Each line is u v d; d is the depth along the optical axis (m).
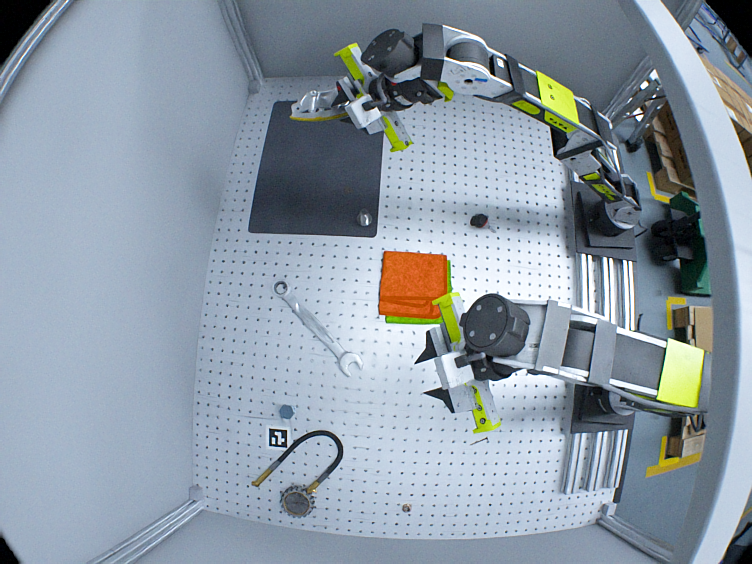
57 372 0.363
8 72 0.141
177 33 0.503
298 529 0.753
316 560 0.614
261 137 0.903
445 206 0.873
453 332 0.507
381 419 0.799
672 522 1.477
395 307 0.824
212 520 0.710
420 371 0.815
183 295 0.740
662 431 1.578
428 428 0.796
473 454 0.786
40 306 0.331
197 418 0.794
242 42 0.748
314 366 0.816
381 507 0.767
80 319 0.417
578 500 0.762
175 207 0.665
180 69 0.560
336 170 0.883
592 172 0.587
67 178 0.352
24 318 0.300
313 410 0.801
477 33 0.722
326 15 0.702
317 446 0.789
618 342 0.358
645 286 1.702
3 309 0.260
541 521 0.756
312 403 0.803
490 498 0.769
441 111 0.916
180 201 0.681
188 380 0.776
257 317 0.832
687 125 0.101
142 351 0.589
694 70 0.099
